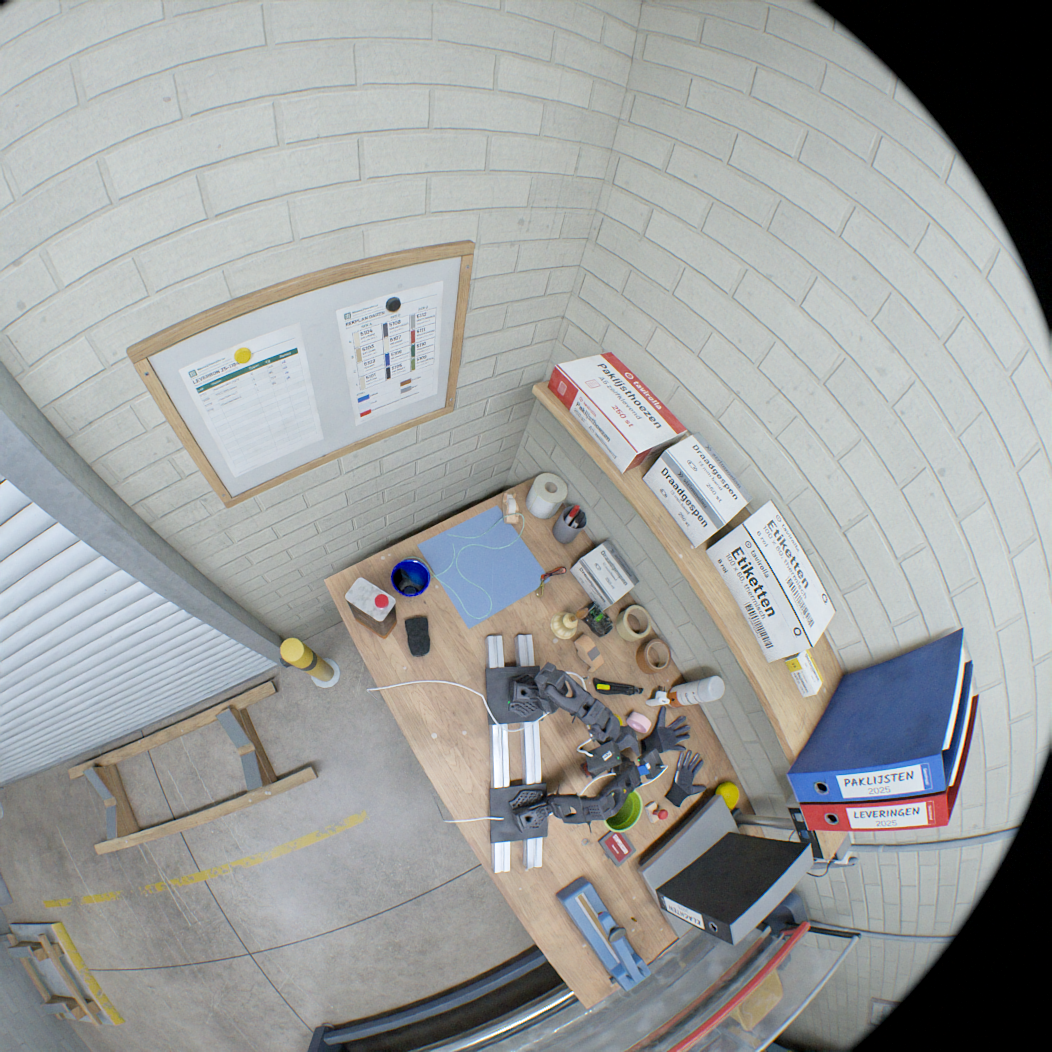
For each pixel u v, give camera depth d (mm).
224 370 569
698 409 654
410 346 731
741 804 791
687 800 825
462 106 345
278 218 413
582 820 653
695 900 508
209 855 1401
